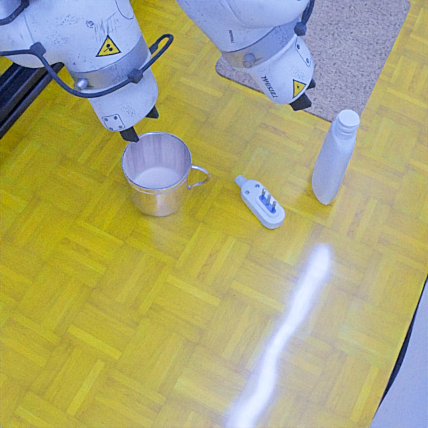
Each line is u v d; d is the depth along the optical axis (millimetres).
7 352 569
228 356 577
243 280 618
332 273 625
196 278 617
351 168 693
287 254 634
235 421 545
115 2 456
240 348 581
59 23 449
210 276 619
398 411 469
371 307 606
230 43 474
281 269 625
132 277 616
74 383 557
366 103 740
